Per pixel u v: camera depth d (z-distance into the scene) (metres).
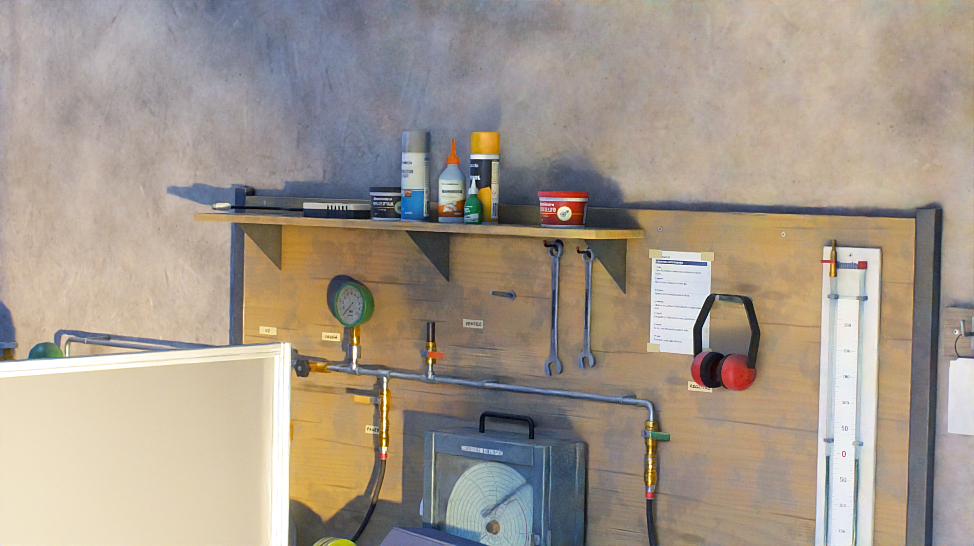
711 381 3.990
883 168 3.880
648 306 4.213
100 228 5.439
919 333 3.802
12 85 5.680
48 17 5.566
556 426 4.382
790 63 4.011
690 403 4.149
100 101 5.427
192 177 5.190
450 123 4.606
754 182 4.073
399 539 4.255
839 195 3.945
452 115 4.601
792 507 3.995
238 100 5.069
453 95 4.598
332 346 4.826
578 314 4.335
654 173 4.235
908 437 3.823
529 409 4.431
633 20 4.261
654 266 4.200
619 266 4.230
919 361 3.804
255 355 3.119
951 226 3.789
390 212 4.521
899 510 3.839
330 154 4.861
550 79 4.411
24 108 5.646
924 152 3.822
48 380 2.850
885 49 3.871
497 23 4.507
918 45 3.825
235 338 5.050
